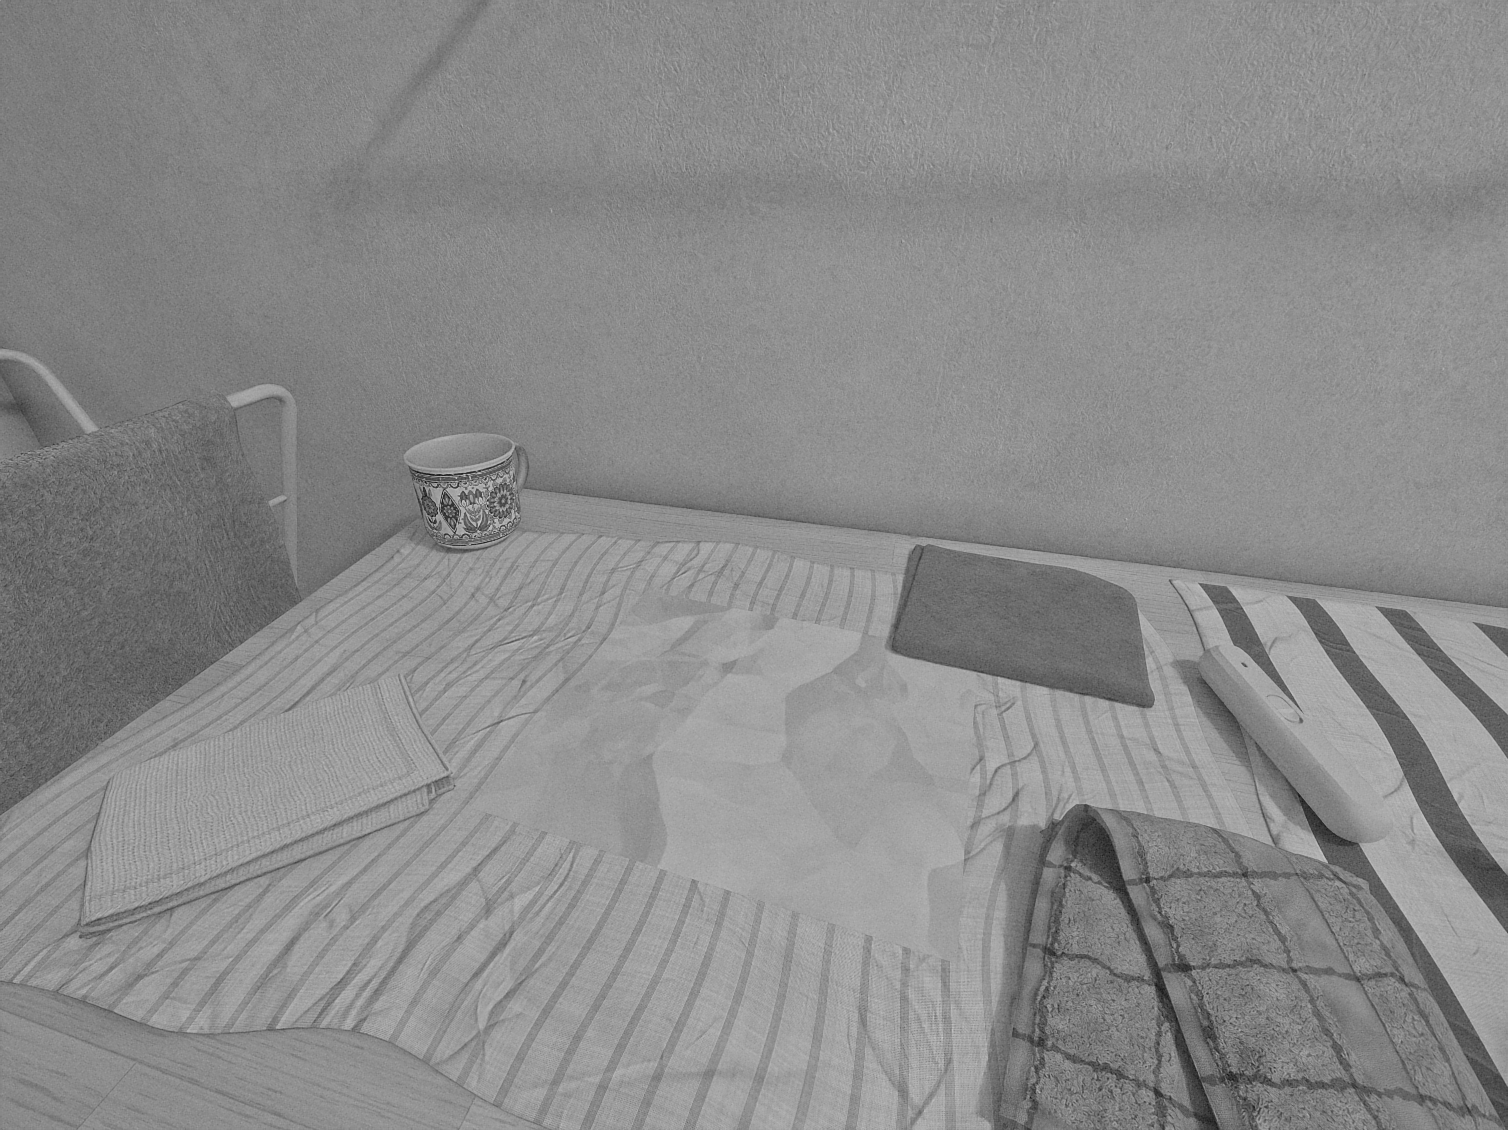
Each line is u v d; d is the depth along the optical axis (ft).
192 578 1.930
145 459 1.780
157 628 1.862
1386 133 1.397
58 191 2.310
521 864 1.154
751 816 1.233
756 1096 0.869
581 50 1.696
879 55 1.547
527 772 1.321
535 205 1.919
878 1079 0.888
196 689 1.531
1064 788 1.284
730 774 1.315
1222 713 1.454
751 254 1.835
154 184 2.200
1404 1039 0.829
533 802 1.261
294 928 1.061
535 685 1.533
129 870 1.101
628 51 1.671
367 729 1.377
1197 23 1.387
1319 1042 0.826
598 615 1.758
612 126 1.765
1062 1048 0.878
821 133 1.653
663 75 1.678
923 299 1.780
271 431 2.611
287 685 1.536
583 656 1.619
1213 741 1.387
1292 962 0.902
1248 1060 0.815
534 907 1.089
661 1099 0.868
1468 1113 0.783
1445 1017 0.947
